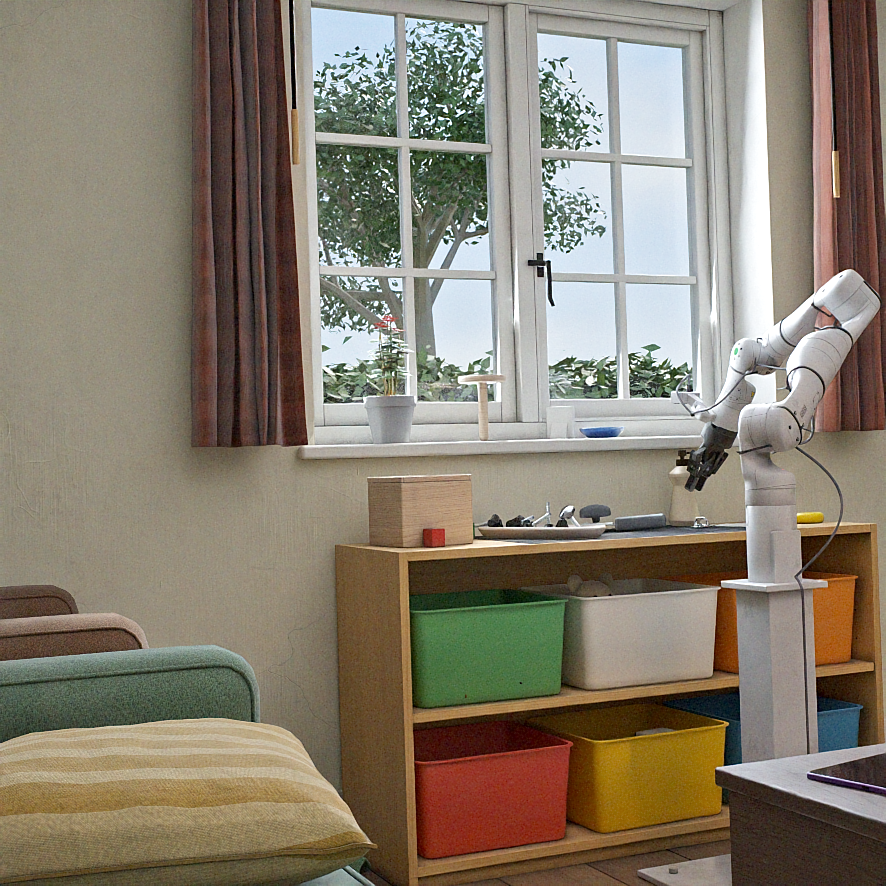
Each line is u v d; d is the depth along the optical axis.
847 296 2.792
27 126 2.734
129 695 1.539
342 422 3.182
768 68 3.467
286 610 2.923
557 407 3.320
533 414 3.353
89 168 2.781
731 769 1.635
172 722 1.399
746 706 2.593
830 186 3.368
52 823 1.125
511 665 2.738
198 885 1.145
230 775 1.208
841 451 3.527
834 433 3.520
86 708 1.517
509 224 3.370
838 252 3.416
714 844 2.886
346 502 2.983
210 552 2.860
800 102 3.504
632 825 2.837
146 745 1.279
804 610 2.495
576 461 3.215
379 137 3.244
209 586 2.857
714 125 3.589
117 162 2.804
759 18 3.476
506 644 2.732
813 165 3.408
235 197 2.831
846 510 3.529
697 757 2.903
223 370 2.788
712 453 3.157
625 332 3.503
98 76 2.793
